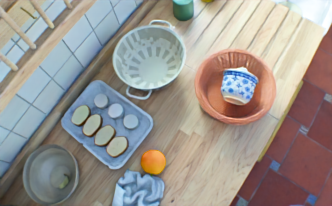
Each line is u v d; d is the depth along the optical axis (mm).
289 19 993
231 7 1037
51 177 867
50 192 837
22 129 825
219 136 867
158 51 976
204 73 893
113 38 982
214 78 920
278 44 960
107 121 921
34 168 843
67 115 936
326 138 1692
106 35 955
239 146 848
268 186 1634
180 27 1027
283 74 917
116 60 893
